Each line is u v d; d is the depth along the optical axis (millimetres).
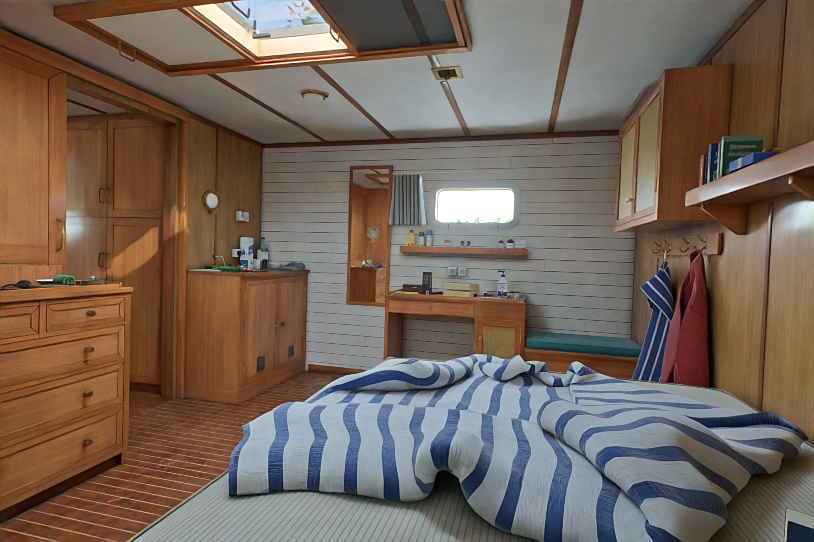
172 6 1681
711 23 1755
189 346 3075
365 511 768
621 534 664
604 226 3219
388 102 2754
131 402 2963
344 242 3749
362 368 3731
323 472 837
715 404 1440
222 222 3454
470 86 2456
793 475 968
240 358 2973
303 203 3841
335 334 3789
